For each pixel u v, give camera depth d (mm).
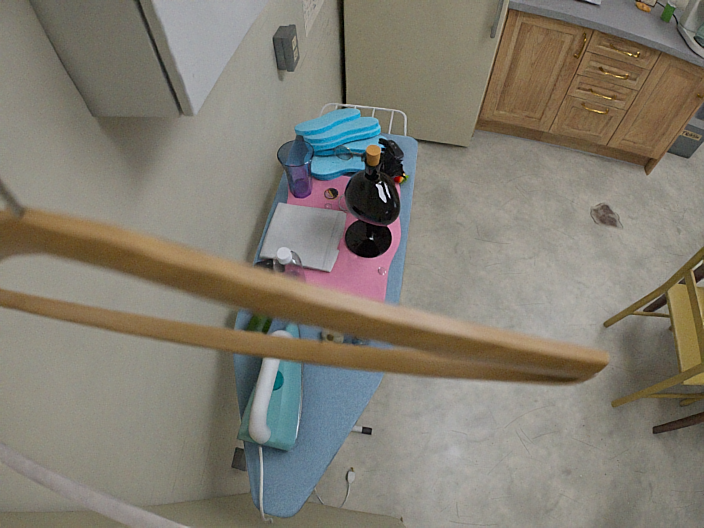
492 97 2044
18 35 283
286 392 758
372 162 745
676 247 1973
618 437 1524
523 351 137
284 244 978
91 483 492
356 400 819
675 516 1325
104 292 511
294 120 1322
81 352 471
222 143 818
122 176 513
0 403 330
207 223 815
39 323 390
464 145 2227
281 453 769
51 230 99
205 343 177
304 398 821
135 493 616
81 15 299
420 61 1799
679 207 2109
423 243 1989
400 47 1751
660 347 1706
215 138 781
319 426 795
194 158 712
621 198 2130
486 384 1666
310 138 1030
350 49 1807
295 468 755
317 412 808
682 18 1474
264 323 851
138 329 179
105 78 371
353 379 840
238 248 1016
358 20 1659
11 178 323
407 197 1054
